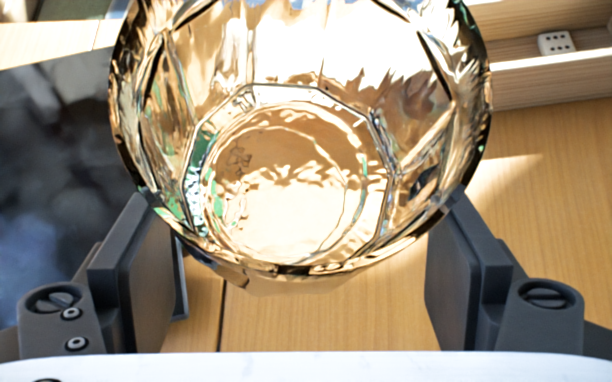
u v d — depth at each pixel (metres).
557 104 0.487
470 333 0.121
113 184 0.461
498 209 0.447
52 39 0.572
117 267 0.117
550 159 0.463
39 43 0.571
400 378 0.077
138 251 0.124
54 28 0.579
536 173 0.458
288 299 0.427
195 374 0.079
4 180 0.471
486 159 0.468
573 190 0.449
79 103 0.502
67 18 0.995
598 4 0.491
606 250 0.424
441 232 0.140
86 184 0.463
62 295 0.112
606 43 0.504
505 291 0.116
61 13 1.003
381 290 0.425
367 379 0.077
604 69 0.456
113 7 0.991
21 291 0.424
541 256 0.426
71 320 0.104
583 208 0.441
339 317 0.418
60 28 0.578
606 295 0.409
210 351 0.414
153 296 0.137
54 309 0.108
